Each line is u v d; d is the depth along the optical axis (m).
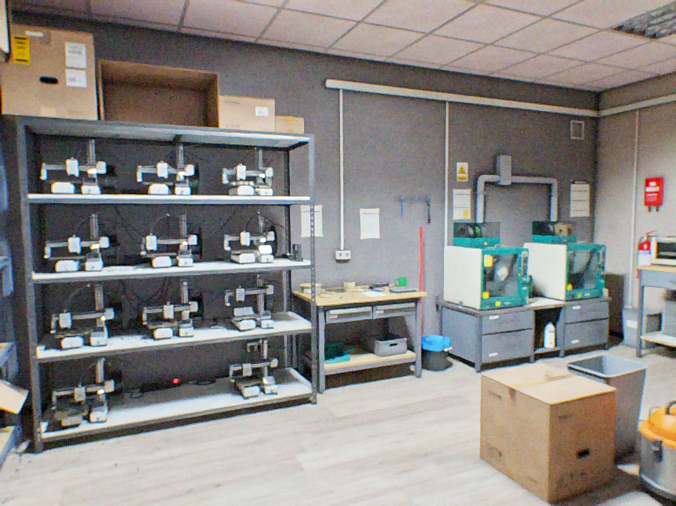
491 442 2.683
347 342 4.490
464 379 4.115
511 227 5.210
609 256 5.563
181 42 3.722
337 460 2.769
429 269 4.811
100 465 2.734
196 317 3.558
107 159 3.568
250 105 3.376
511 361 4.610
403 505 2.334
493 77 4.967
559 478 2.359
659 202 4.980
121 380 3.329
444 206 4.833
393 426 3.209
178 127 3.071
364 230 4.481
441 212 4.823
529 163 5.253
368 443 2.973
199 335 3.285
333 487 2.494
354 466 2.701
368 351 4.248
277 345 4.210
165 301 3.804
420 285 4.612
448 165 4.819
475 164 4.955
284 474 2.623
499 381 2.613
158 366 3.816
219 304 3.979
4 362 2.922
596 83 5.241
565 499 2.373
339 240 4.385
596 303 4.820
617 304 5.495
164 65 3.684
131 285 3.694
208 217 3.895
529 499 2.375
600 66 4.637
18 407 2.675
